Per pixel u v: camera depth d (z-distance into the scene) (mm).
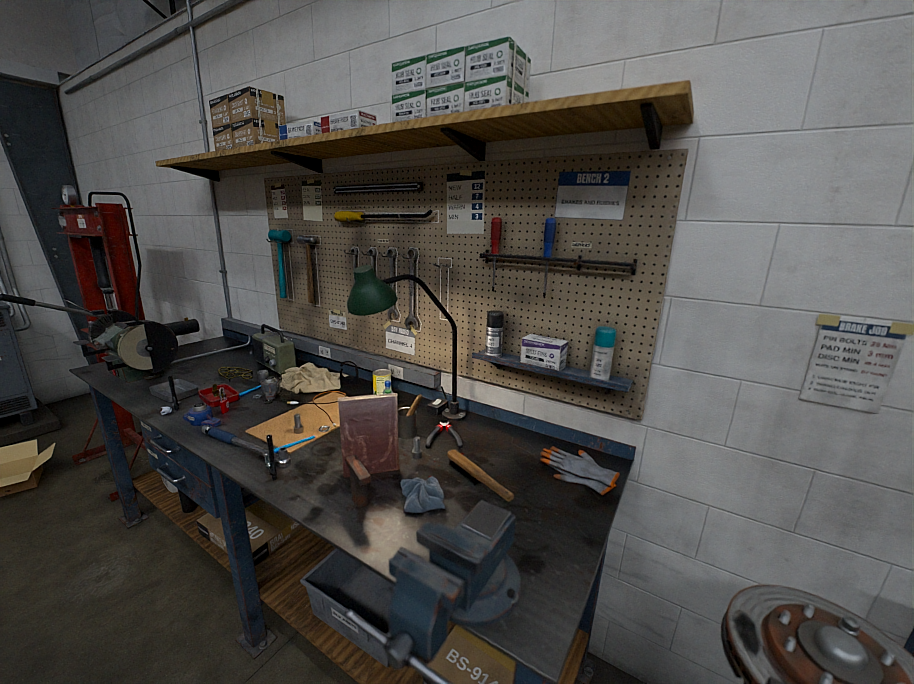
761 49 862
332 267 1758
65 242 3263
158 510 2190
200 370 1862
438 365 1557
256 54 1738
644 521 1267
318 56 1550
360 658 1261
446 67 1046
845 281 877
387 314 1623
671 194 1005
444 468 1159
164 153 2372
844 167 835
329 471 1131
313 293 1836
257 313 2210
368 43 1411
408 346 1620
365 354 1765
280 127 1479
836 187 849
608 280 1139
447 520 954
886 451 903
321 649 1295
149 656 1442
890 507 921
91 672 1377
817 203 873
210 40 1891
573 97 862
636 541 1298
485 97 1013
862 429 919
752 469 1066
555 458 1181
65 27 2999
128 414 2769
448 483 1092
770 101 875
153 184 2538
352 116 1274
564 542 894
